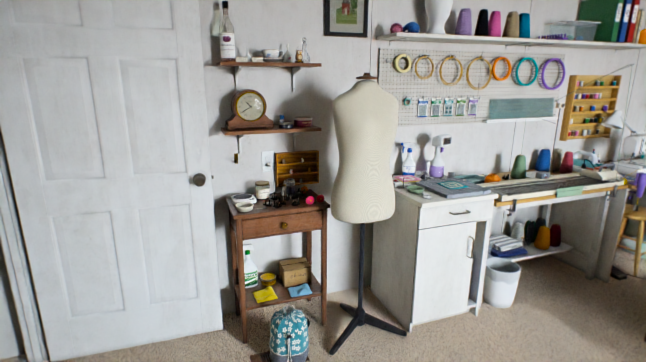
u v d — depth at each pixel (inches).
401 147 99.76
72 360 78.15
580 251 114.40
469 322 90.49
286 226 78.33
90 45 65.98
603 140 126.17
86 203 71.88
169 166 75.02
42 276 72.58
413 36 82.99
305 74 86.29
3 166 67.65
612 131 126.63
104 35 66.26
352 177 74.06
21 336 78.95
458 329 88.04
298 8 82.28
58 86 66.05
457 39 88.47
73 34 64.84
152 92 70.86
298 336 74.75
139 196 74.54
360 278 83.79
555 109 114.26
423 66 95.30
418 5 91.76
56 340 76.27
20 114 65.25
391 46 91.90
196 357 79.07
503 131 110.41
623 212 102.68
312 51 85.58
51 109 66.55
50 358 76.76
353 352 80.70
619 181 98.33
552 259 122.26
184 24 69.69
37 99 65.59
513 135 112.09
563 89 114.54
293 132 88.23
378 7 88.43
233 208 78.97
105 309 78.05
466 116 103.56
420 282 83.05
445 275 85.12
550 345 82.76
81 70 66.59
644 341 84.21
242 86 82.17
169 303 81.80
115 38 66.88
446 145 95.21
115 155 71.43
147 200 75.19
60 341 76.56
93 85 67.59
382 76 92.09
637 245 110.99
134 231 75.86
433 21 87.98
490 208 84.93
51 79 65.49
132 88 69.67
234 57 76.48
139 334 81.34
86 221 72.73
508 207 91.72
